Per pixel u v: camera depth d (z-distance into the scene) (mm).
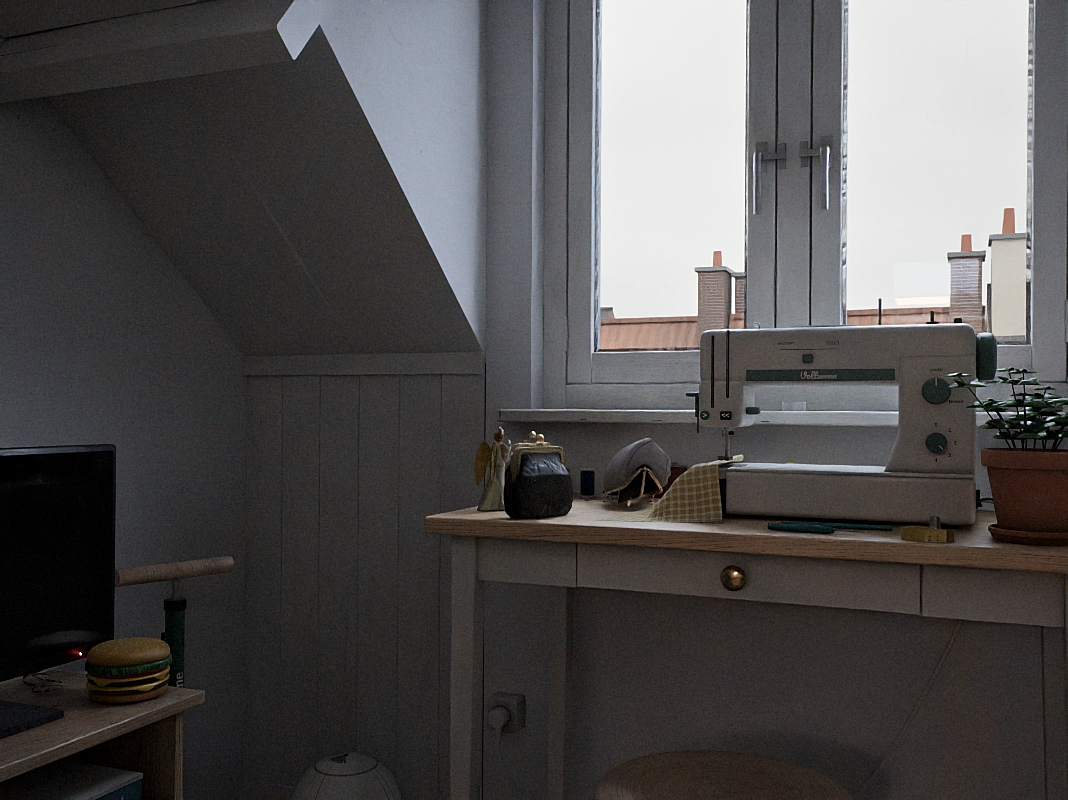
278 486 2233
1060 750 1543
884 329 1439
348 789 1857
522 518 1465
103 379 1894
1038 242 1703
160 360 2027
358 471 2154
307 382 2205
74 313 1832
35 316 1756
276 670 2231
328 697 2177
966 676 1685
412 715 2096
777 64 1888
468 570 1502
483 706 2039
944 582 1256
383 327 2048
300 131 1686
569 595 1868
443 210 1868
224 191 1850
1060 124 1692
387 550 2123
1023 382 1195
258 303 2092
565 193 2036
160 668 1556
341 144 1685
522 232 2007
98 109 1767
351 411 2160
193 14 1514
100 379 1887
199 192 1869
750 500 1478
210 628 2165
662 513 1471
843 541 1264
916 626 1716
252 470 2261
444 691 2068
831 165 1831
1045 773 1559
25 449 1480
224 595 2206
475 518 1472
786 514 1459
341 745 2163
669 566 1390
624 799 1166
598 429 1941
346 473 2164
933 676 1680
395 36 1708
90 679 1533
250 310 2118
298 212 1843
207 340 2153
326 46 1537
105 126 1796
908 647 1721
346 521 2163
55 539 1527
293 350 2193
